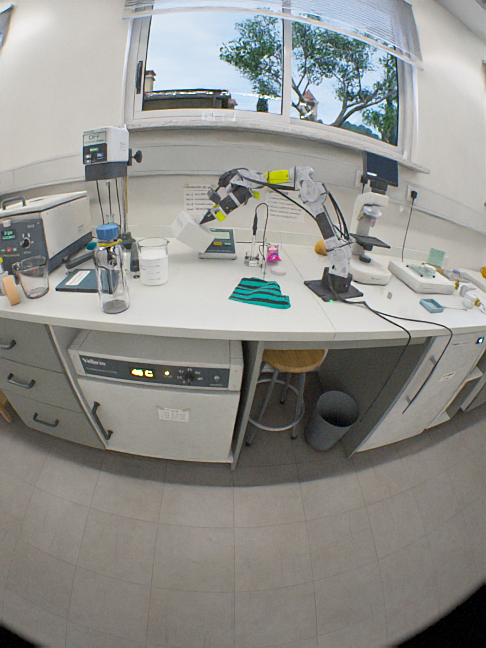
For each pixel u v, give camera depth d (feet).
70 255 2.989
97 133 1.998
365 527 2.114
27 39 1.971
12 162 3.270
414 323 1.987
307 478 3.135
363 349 3.575
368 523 2.162
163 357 2.288
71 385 2.409
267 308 2.174
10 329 2.028
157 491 2.924
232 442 3.469
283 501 2.810
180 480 3.142
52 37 2.107
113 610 0.970
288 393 4.854
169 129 3.197
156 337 2.545
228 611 1.193
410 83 2.524
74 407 2.569
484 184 3.047
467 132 2.589
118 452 3.449
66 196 2.725
